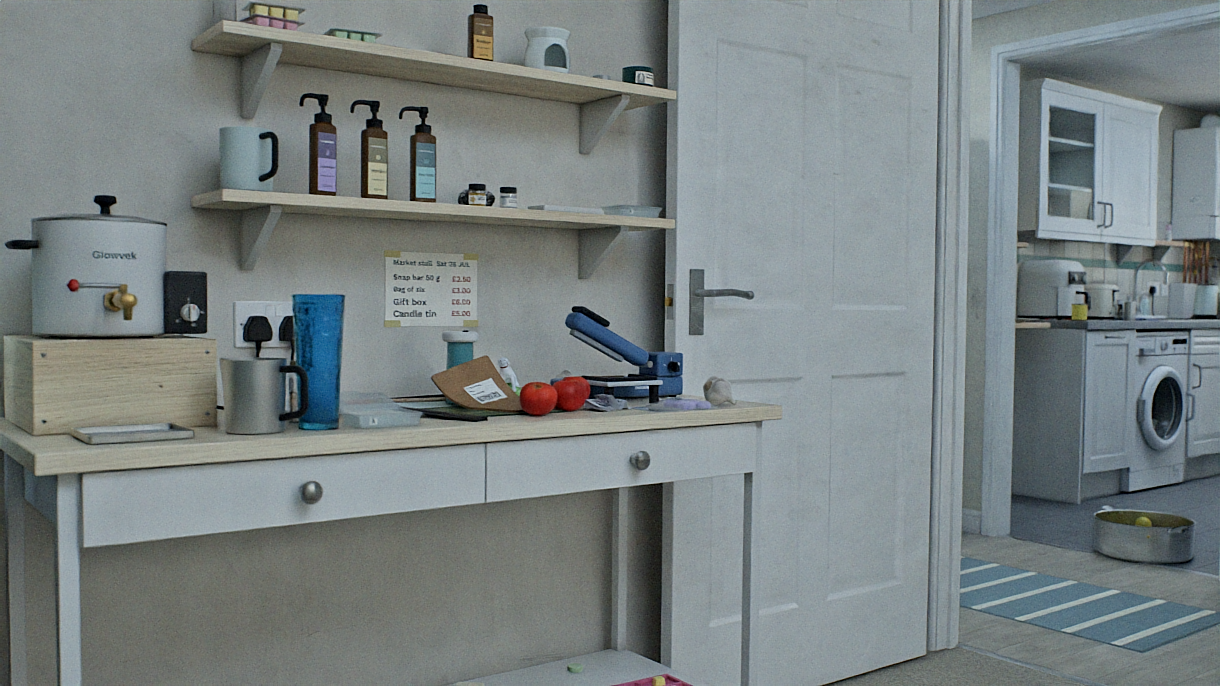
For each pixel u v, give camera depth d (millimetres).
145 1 1924
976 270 4752
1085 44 4332
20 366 1636
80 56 1864
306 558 2137
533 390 1899
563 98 2413
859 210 2837
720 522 2588
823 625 2809
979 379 4747
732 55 2560
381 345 2217
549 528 2476
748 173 2599
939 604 3129
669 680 2319
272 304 2071
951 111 3084
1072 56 5758
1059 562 4222
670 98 2406
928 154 2996
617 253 2563
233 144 1867
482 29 2153
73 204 1866
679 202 2474
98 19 1879
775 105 2645
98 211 1891
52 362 1567
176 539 1988
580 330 2207
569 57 2266
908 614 3014
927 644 3137
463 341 2086
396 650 2259
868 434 2888
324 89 2126
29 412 1578
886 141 2892
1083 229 5864
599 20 2510
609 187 2543
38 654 1856
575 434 1876
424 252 2267
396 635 2258
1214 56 5691
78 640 1438
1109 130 5990
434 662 2313
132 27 1912
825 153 2753
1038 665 3003
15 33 1803
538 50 2235
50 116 1840
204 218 1999
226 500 1537
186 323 1729
